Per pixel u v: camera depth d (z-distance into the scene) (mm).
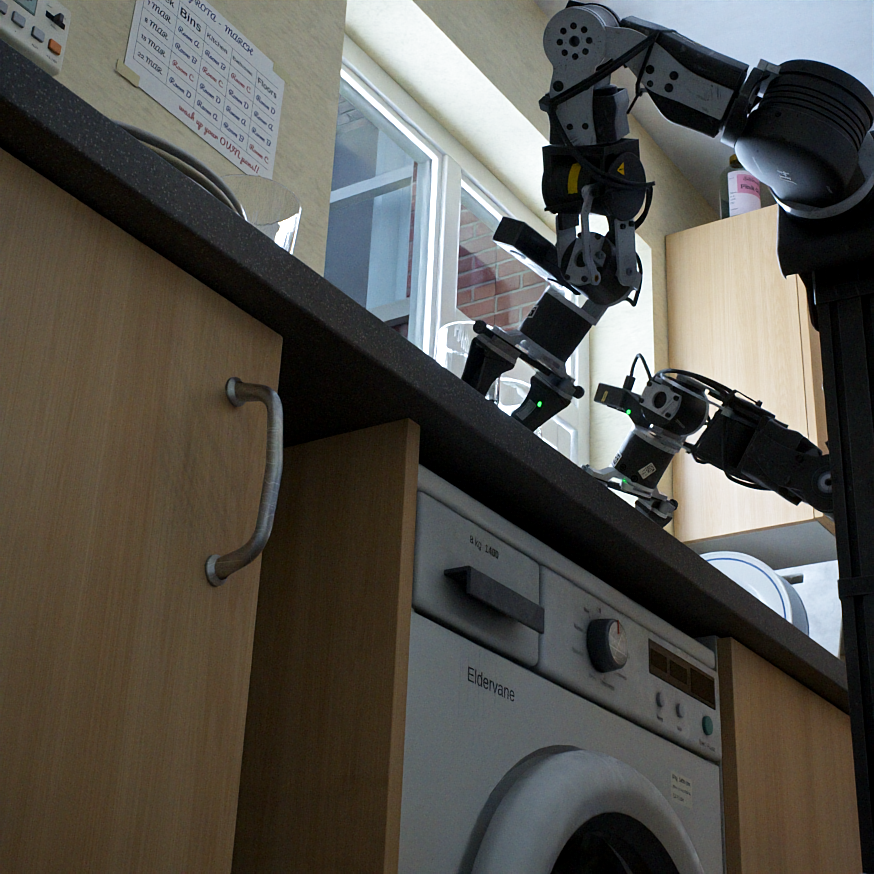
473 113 2942
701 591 1610
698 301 3320
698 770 1614
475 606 1291
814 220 1440
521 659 1346
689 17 3137
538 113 3006
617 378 3263
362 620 1193
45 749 851
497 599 1272
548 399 1514
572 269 1469
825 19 3131
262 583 1262
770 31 3168
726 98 1376
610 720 1468
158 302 1014
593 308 1508
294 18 2325
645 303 3304
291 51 2298
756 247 3298
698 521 3103
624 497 3134
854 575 1342
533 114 2986
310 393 1218
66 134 926
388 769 1125
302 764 1167
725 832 1643
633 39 1385
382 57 2800
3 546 856
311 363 1172
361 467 1257
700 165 3599
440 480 1294
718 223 3376
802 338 3150
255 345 1094
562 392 1505
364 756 1140
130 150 973
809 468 1578
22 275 914
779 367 3148
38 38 1783
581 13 1387
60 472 906
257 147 2165
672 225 3498
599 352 3316
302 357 1163
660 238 3417
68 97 935
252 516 1049
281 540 1271
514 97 2929
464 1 2835
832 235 1430
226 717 983
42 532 883
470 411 1271
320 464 1282
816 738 1893
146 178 981
